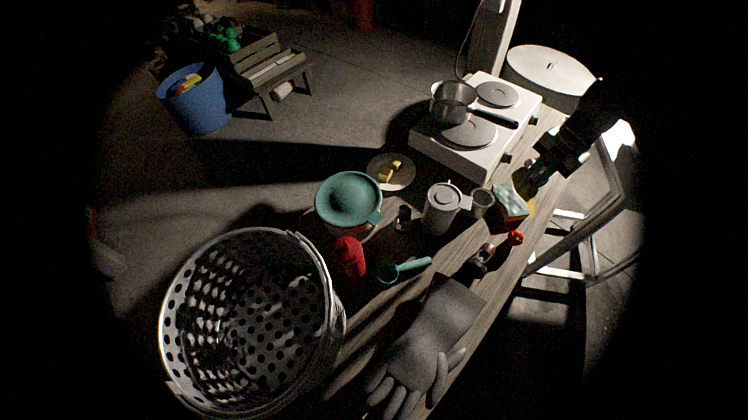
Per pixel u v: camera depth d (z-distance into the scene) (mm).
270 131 2100
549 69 1169
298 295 557
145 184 1904
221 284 530
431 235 629
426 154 757
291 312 552
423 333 465
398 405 396
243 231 451
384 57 2643
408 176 720
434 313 485
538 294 1234
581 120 379
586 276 1121
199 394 338
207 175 1884
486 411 980
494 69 1070
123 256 1538
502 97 779
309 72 2157
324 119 2126
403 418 383
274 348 499
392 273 578
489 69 1063
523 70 1172
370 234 635
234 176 1851
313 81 2248
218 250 470
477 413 981
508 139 688
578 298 1194
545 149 463
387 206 685
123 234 1646
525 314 1189
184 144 2129
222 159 1966
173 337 388
